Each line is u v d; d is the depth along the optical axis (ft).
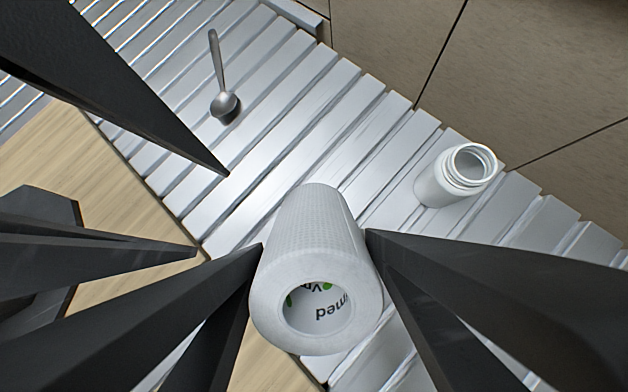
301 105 1.010
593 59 1.015
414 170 0.884
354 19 1.721
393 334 0.767
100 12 1.305
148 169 1.033
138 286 0.864
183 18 1.232
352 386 0.748
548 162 1.579
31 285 0.168
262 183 0.948
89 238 0.226
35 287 0.170
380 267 0.276
